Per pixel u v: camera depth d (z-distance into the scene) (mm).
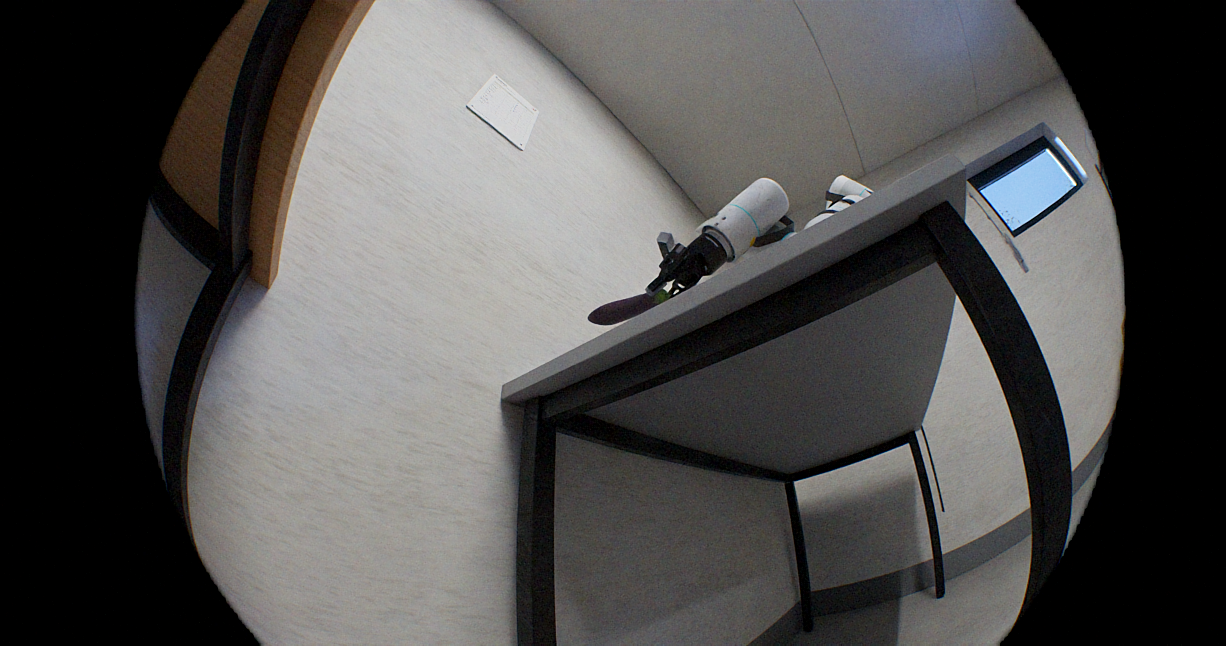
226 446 194
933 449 1229
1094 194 599
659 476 813
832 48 1416
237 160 136
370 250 463
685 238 1801
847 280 315
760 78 1617
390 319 456
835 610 1144
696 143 1964
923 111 1620
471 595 361
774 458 1093
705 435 777
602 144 1449
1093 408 515
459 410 494
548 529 444
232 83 104
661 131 1897
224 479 173
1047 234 1018
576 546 540
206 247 194
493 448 512
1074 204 820
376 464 356
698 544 809
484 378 556
